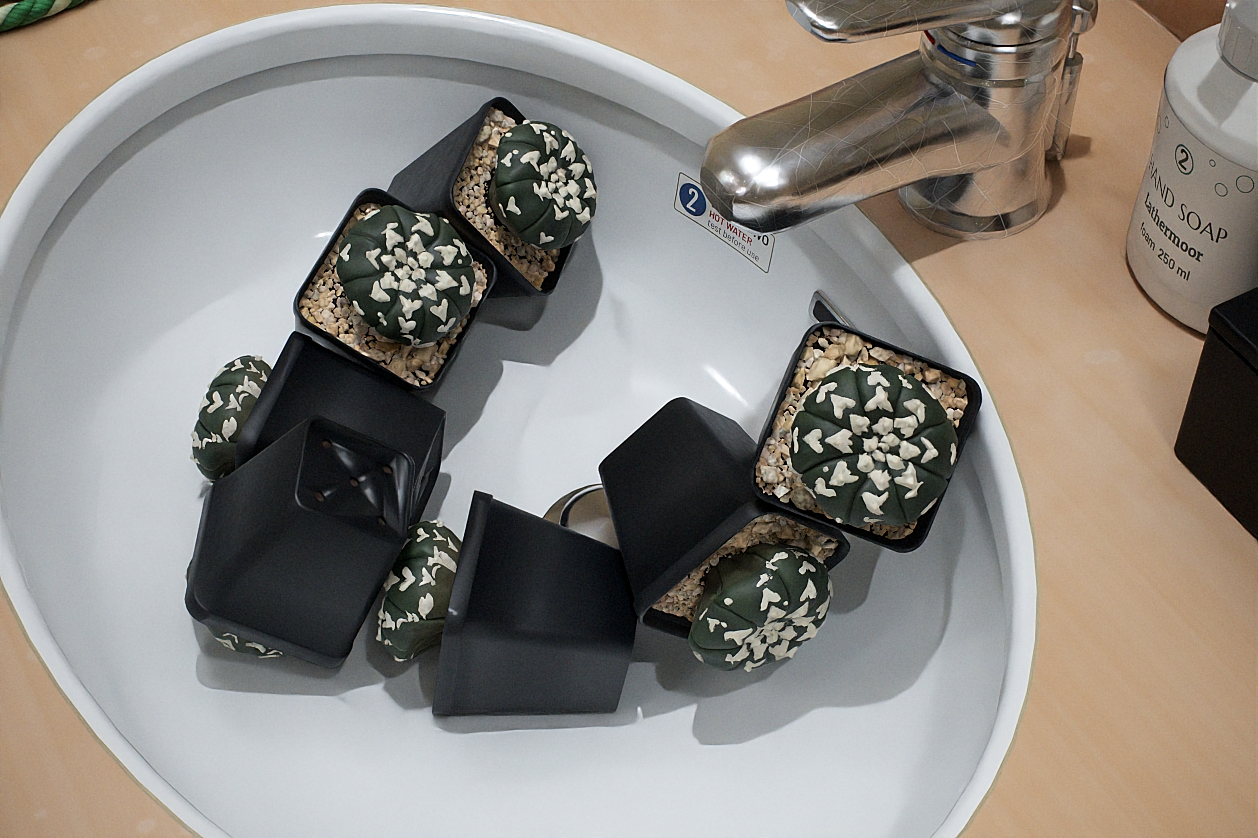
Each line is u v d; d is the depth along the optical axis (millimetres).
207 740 798
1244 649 678
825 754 792
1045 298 787
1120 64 878
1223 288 748
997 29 737
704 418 791
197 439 846
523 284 893
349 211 866
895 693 798
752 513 747
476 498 798
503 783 793
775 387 897
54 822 642
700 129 875
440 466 892
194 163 930
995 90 757
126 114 885
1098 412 748
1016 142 781
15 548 734
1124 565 701
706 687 820
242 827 767
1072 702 665
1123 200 822
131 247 914
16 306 837
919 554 817
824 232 838
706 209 904
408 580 780
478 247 882
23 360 838
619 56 889
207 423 842
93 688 773
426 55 931
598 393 923
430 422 853
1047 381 758
